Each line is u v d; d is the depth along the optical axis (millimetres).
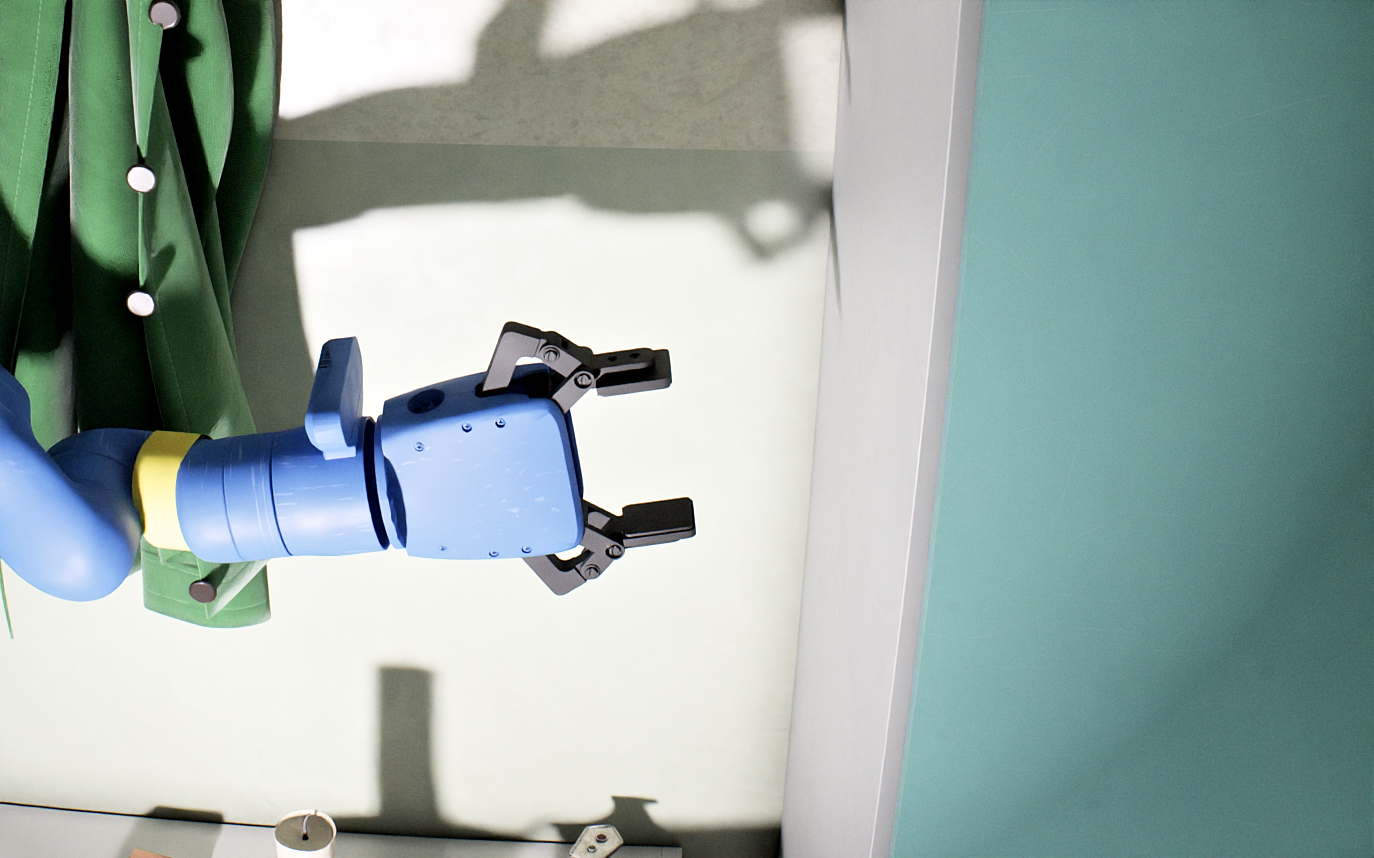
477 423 1043
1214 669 847
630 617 1400
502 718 1442
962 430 809
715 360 1319
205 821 1504
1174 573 829
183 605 1302
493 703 1438
